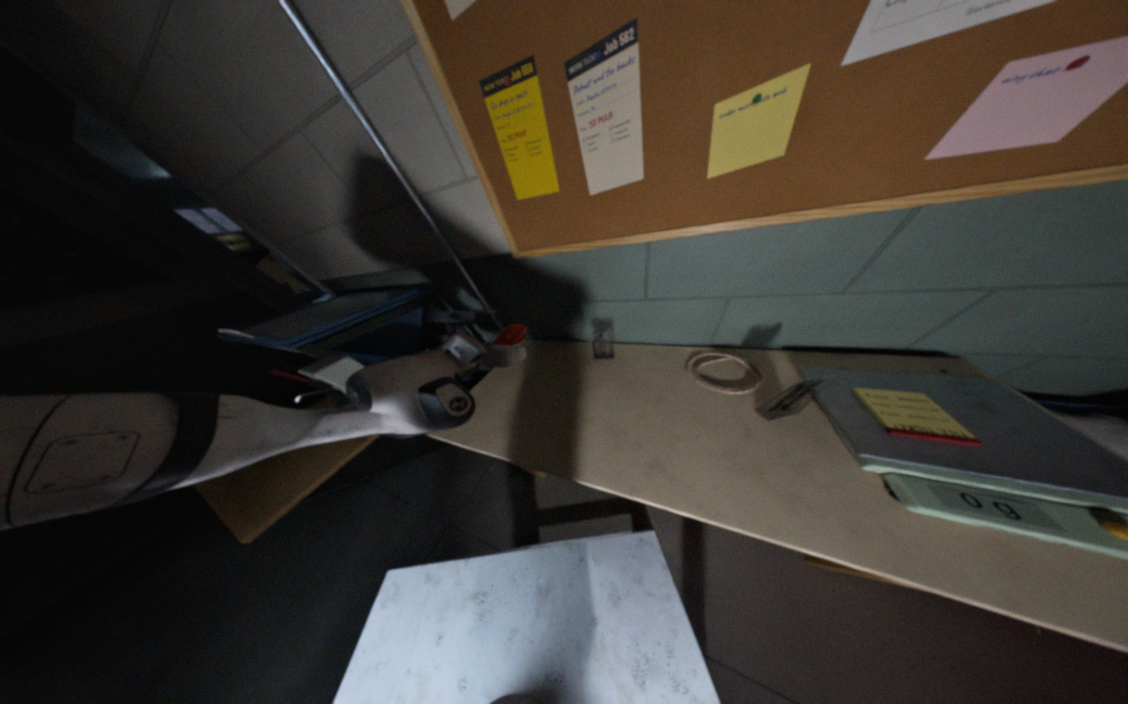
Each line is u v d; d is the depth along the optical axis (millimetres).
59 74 570
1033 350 444
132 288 1131
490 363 448
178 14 403
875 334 508
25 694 779
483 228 578
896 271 406
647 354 691
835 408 397
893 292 433
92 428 137
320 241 813
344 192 611
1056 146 261
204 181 734
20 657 869
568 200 457
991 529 272
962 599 237
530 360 782
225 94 492
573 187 436
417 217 609
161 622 883
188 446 160
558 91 339
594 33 289
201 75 475
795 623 626
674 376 590
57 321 1005
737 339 631
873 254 396
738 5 248
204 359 1343
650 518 887
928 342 489
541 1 281
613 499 966
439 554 910
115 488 142
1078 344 416
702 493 357
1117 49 213
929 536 276
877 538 282
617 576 317
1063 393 495
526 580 330
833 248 405
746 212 391
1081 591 227
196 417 167
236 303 1420
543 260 604
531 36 305
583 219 478
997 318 419
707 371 584
